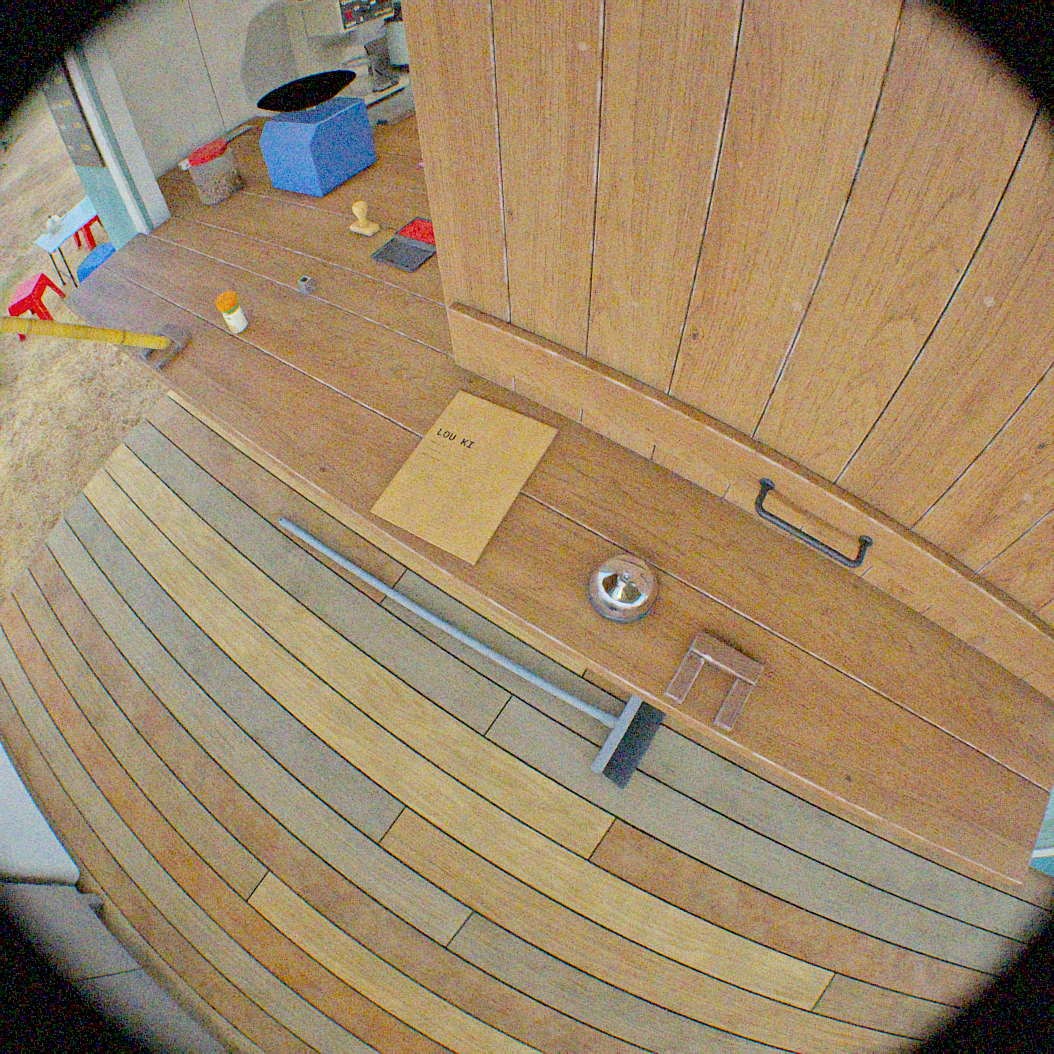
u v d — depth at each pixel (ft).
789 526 2.130
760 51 1.012
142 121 4.171
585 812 4.715
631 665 2.276
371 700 5.233
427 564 2.551
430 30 1.406
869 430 1.785
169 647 5.452
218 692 5.235
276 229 3.853
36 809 4.207
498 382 2.927
